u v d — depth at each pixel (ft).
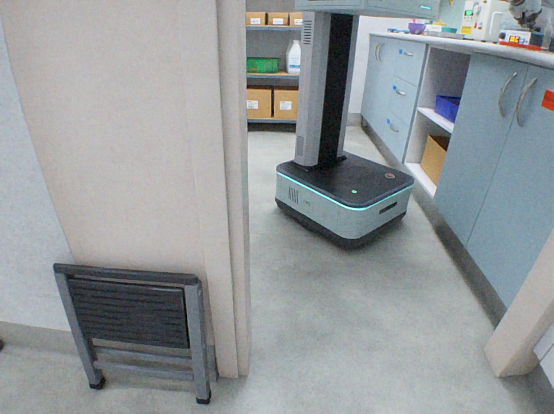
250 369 3.038
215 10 1.419
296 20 8.004
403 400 2.750
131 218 2.106
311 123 4.732
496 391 2.759
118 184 1.976
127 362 2.987
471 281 4.112
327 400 2.771
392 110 7.087
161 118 1.745
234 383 2.907
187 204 2.026
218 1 1.424
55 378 2.826
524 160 2.973
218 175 1.858
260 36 9.146
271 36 9.132
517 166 3.080
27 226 2.197
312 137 4.840
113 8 1.459
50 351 3.017
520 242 2.998
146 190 1.988
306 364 3.093
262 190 6.314
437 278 4.173
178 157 1.861
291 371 3.026
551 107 2.583
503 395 2.715
